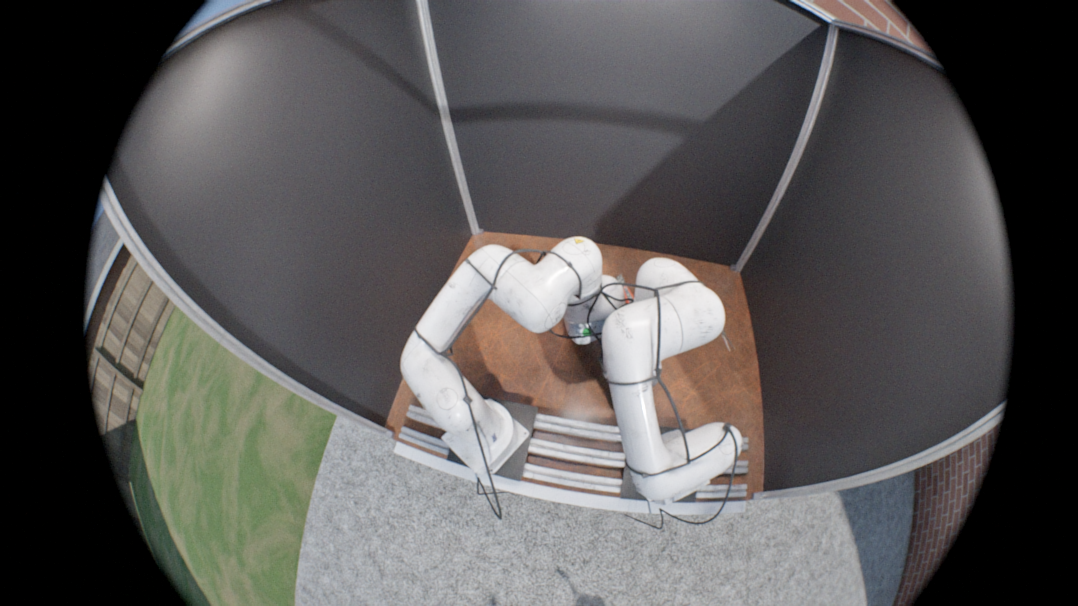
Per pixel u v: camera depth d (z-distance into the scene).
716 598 0.778
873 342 0.281
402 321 0.704
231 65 0.097
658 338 0.299
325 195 0.385
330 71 0.278
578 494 0.565
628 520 1.098
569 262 0.381
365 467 1.243
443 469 0.601
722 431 0.335
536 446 0.607
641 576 0.926
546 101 0.604
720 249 0.866
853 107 0.245
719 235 0.821
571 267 0.384
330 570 0.850
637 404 0.309
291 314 0.360
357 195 0.464
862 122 0.236
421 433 0.620
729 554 0.913
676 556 0.962
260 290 0.290
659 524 1.070
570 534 1.079
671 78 0.480
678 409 0.658
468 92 0.602
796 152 0.489
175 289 0.131
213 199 0.173
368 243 0.531
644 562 0.967
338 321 0.478
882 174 0.227
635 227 0.891
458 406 0.374
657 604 0.822
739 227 0.771
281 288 0.332
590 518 1.119
